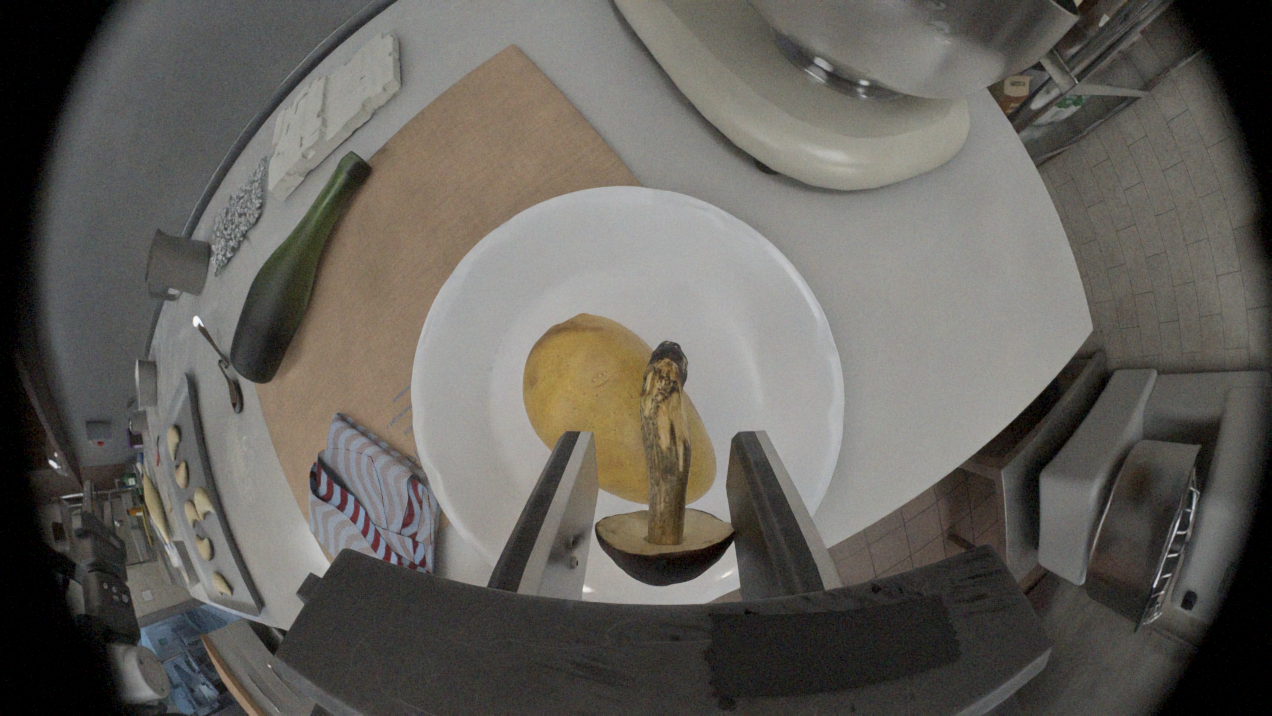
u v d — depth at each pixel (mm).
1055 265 193
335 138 250
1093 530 324
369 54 252
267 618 254
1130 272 391
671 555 74
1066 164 533
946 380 203
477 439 208
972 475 988
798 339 184
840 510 206
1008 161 203
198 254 269
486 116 241
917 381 206
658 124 232
